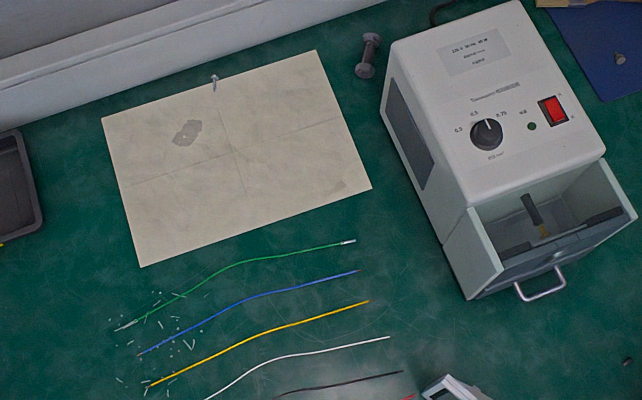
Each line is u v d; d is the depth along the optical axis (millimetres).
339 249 770
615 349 721
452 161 626
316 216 784
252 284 759
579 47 847
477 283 673
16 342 745
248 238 778
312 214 785
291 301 751
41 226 777
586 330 729
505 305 741
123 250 778
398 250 767
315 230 778
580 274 751
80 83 796
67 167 816
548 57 660
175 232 782
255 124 827
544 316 736
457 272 729
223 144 819
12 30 808
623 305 737
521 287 748
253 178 803
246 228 781
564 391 708
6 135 801
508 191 625
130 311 753
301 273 761
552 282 749
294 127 824
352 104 833
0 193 803
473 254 652
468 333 732
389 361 725
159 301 755
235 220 785
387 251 767
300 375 723
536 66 657
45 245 783
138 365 732
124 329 746
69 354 738
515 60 660
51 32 836
